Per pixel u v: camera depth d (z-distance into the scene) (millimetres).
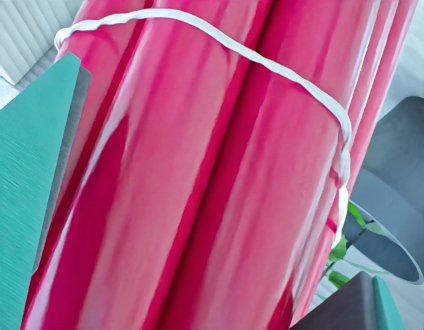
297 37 118
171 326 107
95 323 100
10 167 85
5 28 769
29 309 104
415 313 685
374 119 147
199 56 112
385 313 116
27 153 88
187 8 114
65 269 103
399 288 694
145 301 103
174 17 113
